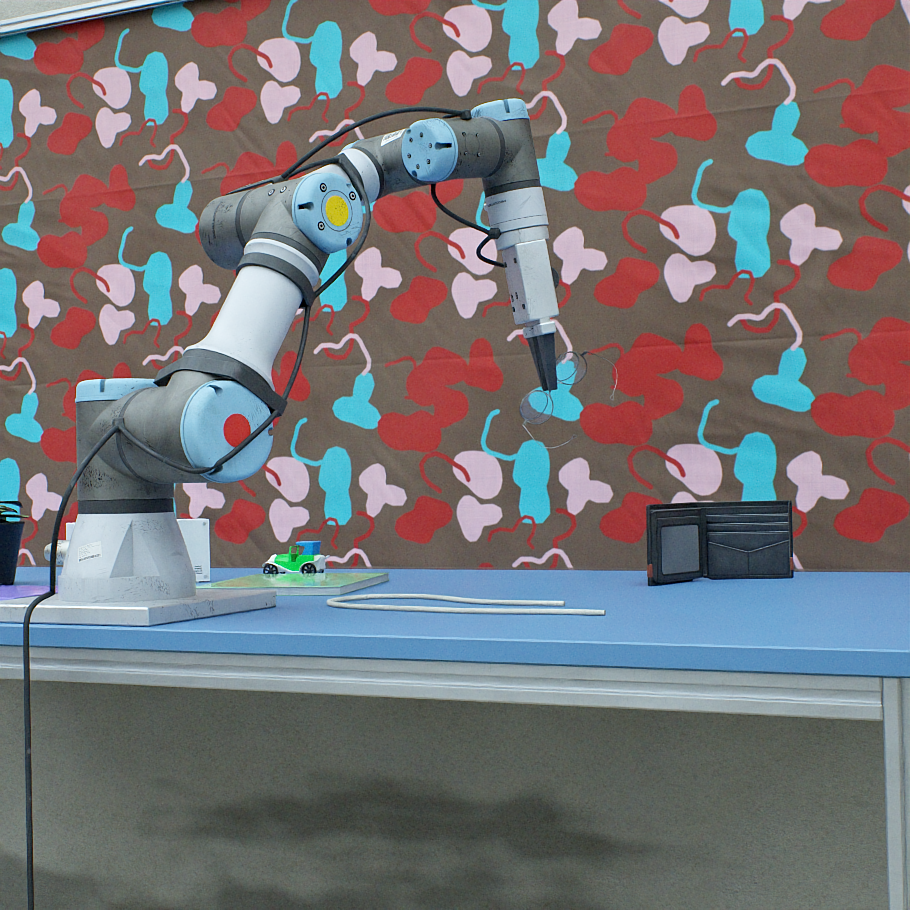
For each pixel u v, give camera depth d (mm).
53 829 2481
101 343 2339
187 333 2269
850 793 1946
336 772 2260
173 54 2283
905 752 1048
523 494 2027
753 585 1655
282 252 1420
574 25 1999
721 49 1911
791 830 1977
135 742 2413
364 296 2136
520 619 1319
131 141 2316
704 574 1760
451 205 2077
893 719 1045
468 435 2063
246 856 2325
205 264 2255
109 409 1416
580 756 2099
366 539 2132
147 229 2302
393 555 2113
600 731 2087
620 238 1969
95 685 2447
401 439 2108
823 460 1852
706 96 1920
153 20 2299
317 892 2273
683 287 1931
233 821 2336
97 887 2443
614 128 1974
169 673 1314
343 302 2151
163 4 2283
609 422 1974
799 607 1374
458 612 1389
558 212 2007
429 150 1566
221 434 1332
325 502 2162
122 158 2324
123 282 2321
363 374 2136
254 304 1400
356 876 2245
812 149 1860
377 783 2232
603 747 2085
